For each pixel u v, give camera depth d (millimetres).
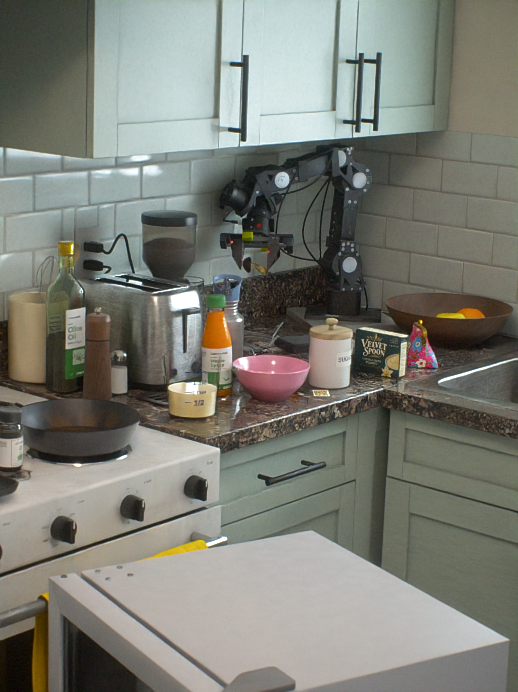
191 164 3545
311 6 3266
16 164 3157
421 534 3197
